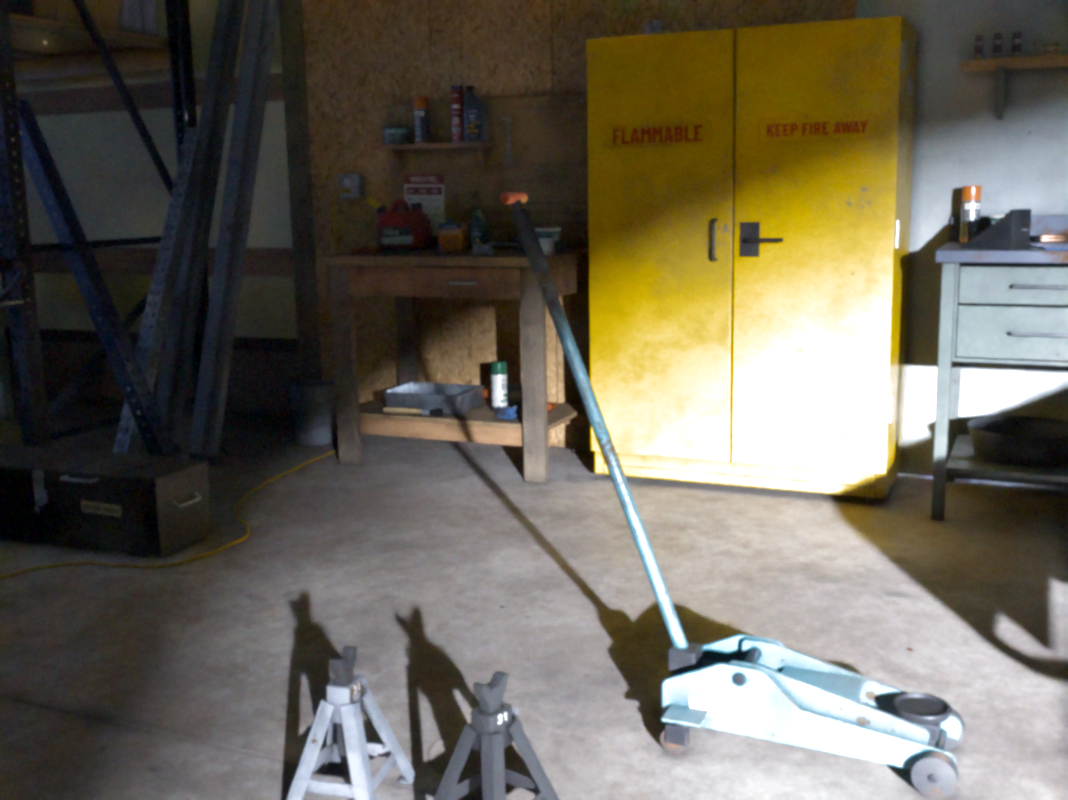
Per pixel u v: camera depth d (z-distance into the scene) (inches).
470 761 89.00
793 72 150.56
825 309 154.15
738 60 153.20
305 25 202.74
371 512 158.99
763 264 156.53
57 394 251.23
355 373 184.30
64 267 243.79
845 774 85.85
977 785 83.88
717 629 114.48
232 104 219.19
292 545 144.76
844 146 149.53
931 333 168.36
